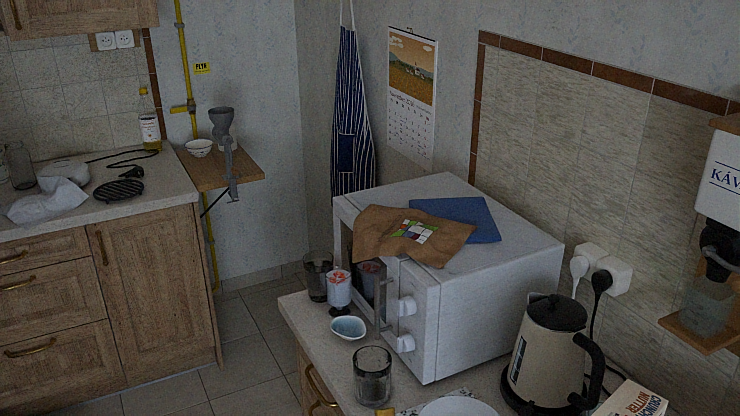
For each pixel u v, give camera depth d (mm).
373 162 2198
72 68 2357
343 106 2243
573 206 1351
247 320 2930
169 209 2184
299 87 2851
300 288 3176
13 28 1929
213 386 2523
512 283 1253
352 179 2356
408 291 1222
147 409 2404
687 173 1067
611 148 1215
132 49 2434
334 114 2362
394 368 1328
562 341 1116
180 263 2305
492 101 1534
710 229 950
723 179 891
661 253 1157
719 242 934
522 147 1467
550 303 1164
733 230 909
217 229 2969
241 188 2938
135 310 2294
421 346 1223
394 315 1313
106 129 2516
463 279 1176
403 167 2074
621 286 1235
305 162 3011
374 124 2206
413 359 1273
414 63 1849
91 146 2516
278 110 2858
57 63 2325
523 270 1252
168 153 2506
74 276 2128
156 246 2222
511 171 1526
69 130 2448
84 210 2034
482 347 1296
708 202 923
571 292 1419
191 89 2576
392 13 1911
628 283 1244
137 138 2593
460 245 1262
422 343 1216
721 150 884
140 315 2310
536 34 1349
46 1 1942
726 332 1017
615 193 1231
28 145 2397
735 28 938
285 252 3216
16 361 2152
